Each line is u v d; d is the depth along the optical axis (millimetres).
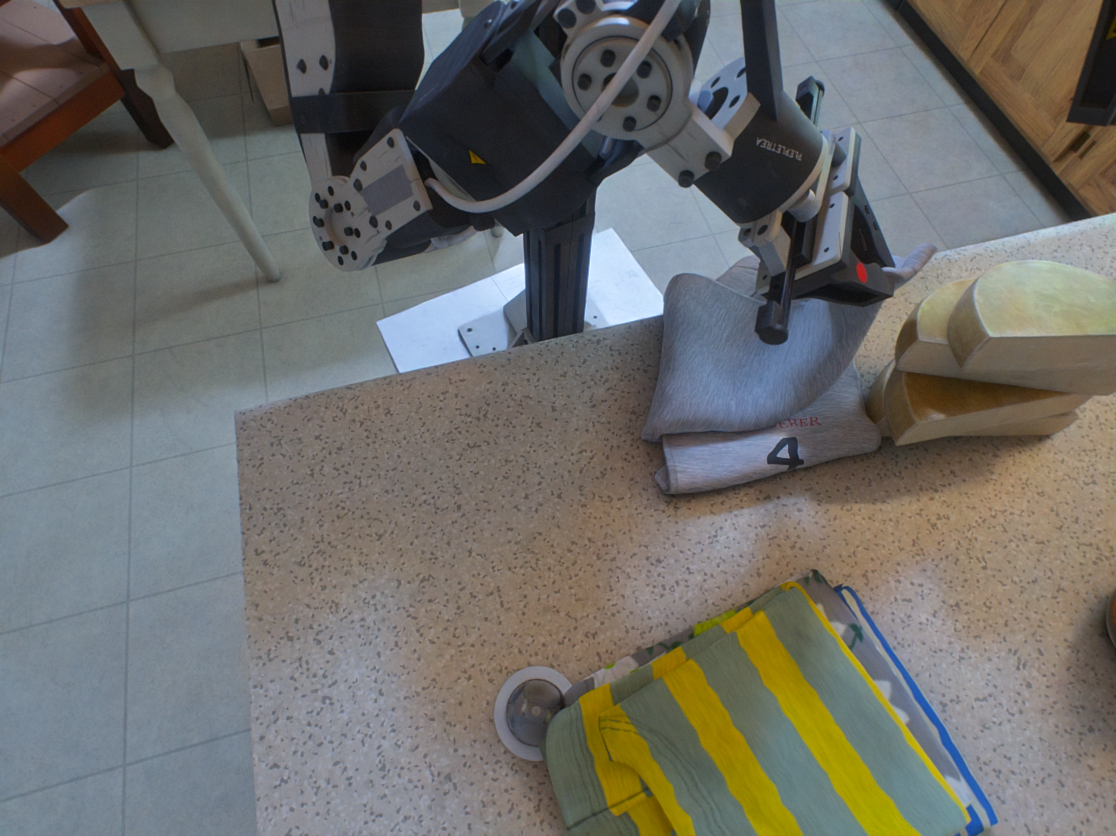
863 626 374
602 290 1049
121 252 1669
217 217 1727
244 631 1251
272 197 1763
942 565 407
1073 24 1556
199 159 1266
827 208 312
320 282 1634
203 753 1156
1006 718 368
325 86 362
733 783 330
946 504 426
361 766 352
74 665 1219
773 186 291
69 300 1598
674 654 353
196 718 1181
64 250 1669
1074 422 455
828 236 302
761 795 326
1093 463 441
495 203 288
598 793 340
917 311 395
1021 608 396
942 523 420
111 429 1441
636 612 392
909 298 502
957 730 365
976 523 420
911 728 343
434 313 1024
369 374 1515
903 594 399
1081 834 343
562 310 813
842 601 371
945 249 1713
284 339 1555
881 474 435
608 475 432
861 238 349
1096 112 324
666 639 372
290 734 359
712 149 271
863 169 1844
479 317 1022
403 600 393
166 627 1252
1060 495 430
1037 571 406
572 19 247
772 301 296
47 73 1570
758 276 331
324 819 341
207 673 1216
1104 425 454
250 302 1603
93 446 1422
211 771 1143
